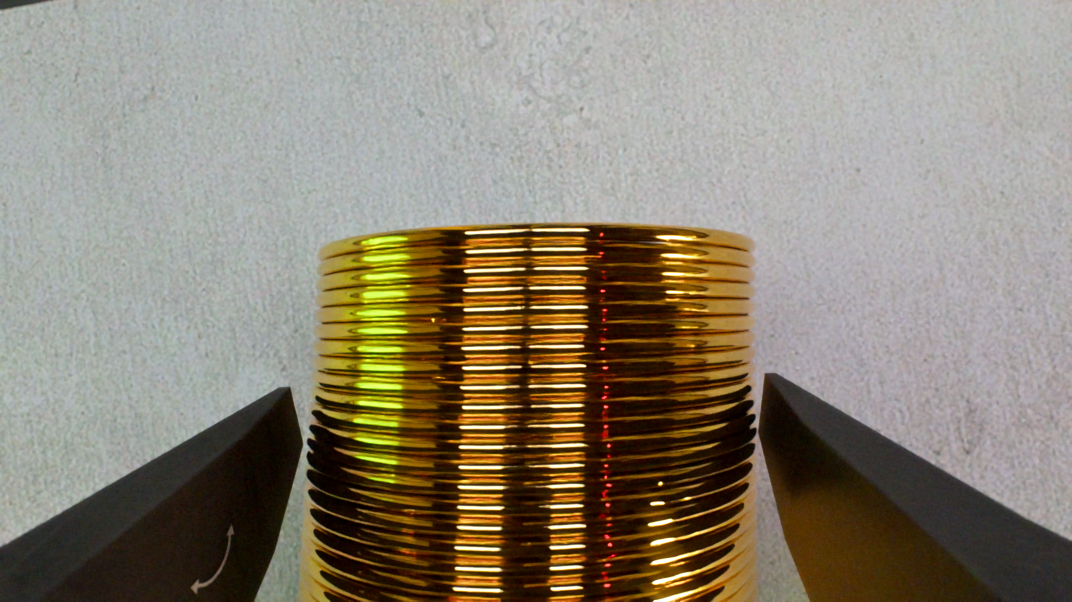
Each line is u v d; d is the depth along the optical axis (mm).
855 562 74
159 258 148
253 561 87
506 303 79
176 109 149
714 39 145
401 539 80
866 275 142
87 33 150
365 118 147
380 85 147
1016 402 139
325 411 91
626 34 146
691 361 84
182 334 147
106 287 148
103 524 67
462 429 79
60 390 147
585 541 78
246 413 91
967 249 141
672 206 144
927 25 143
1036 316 140
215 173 148
